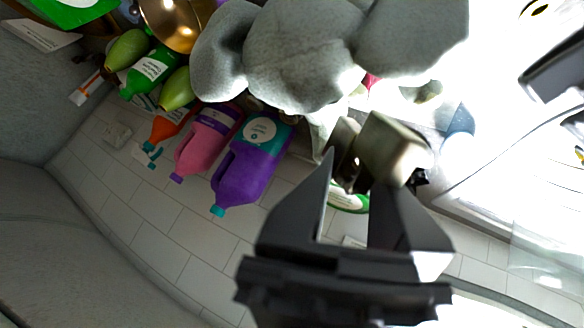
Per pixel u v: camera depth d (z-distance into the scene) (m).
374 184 0.124
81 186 0.585
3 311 0.184
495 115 0.232
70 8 0.272
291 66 0.114
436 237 0.072
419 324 0.056
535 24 0.138
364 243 0.501
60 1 0.262
